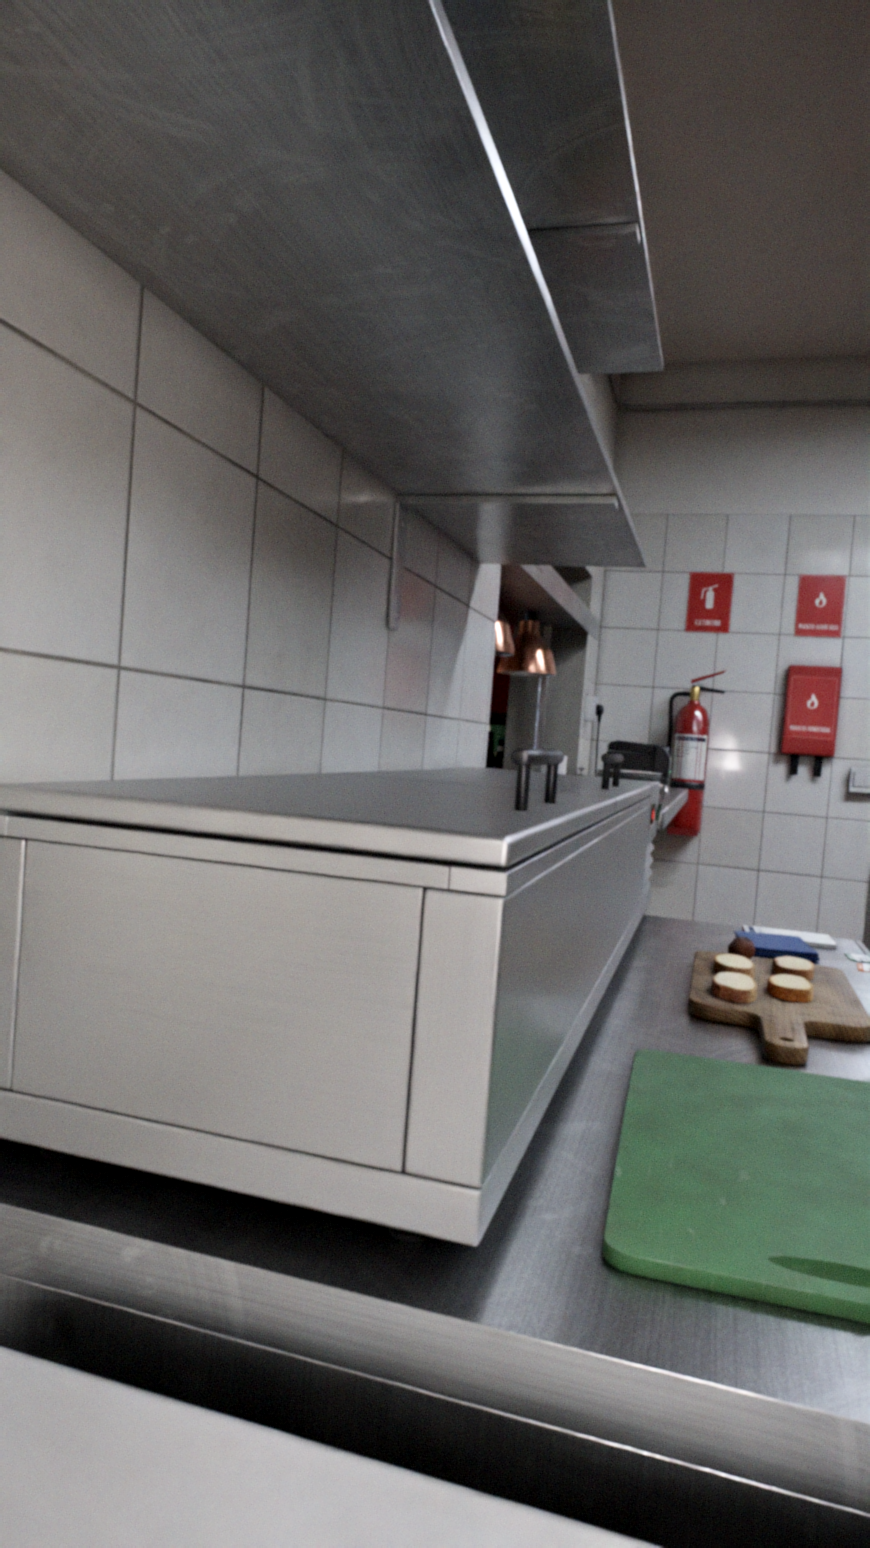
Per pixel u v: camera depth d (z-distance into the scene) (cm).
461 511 137.5
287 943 51.4
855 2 172.0
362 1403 48.4
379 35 45.1
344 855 50.4
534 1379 45.9
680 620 337.4
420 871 49.2
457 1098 48.8
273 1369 49.8
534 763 69.2
